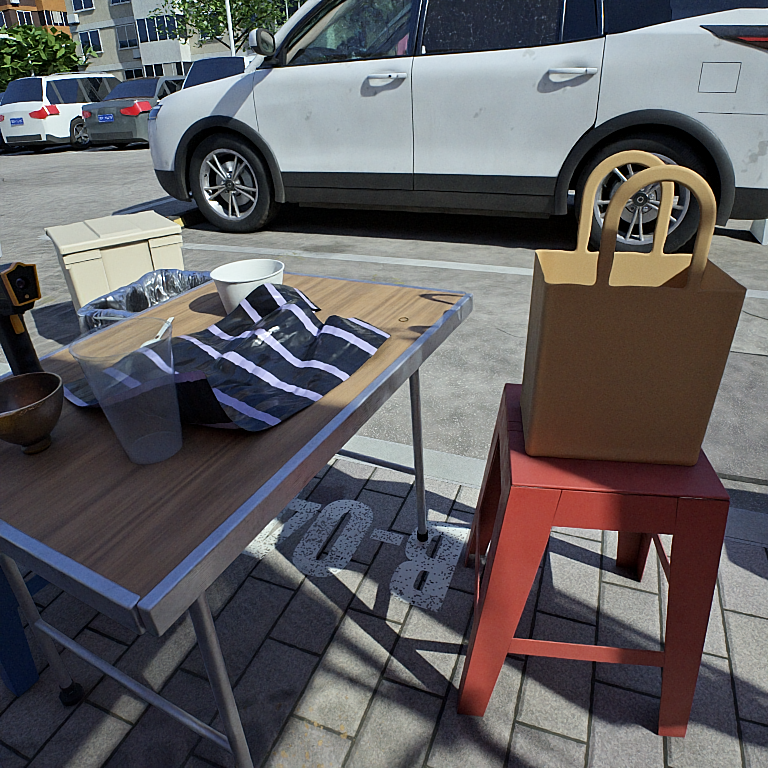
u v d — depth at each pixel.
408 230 3.740
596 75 2.605
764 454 1.399
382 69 2.973
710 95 2.469
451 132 3.006
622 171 3.073
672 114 2.556
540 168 2.921
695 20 2.422
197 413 0.555
